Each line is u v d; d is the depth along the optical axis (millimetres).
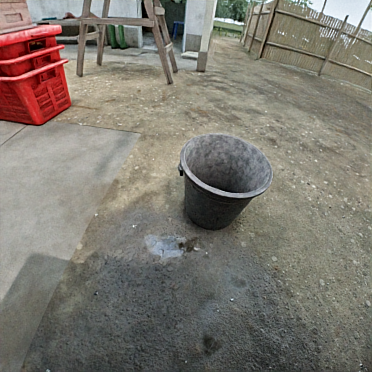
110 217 634
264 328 449
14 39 626
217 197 462
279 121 1403
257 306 488
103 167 805
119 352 379
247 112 1437
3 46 625
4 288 420
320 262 602
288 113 1562
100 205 663
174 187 772
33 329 374
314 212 767
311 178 936
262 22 3683
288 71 3152
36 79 846
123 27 2533
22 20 724
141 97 1399
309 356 403
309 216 747
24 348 341
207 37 1886
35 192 661
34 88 857
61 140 908
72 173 756
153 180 786
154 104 1330
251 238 644
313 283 547
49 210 617
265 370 380
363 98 2806
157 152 926
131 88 1519
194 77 1959
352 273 579
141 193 728
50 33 793
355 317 474
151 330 422
